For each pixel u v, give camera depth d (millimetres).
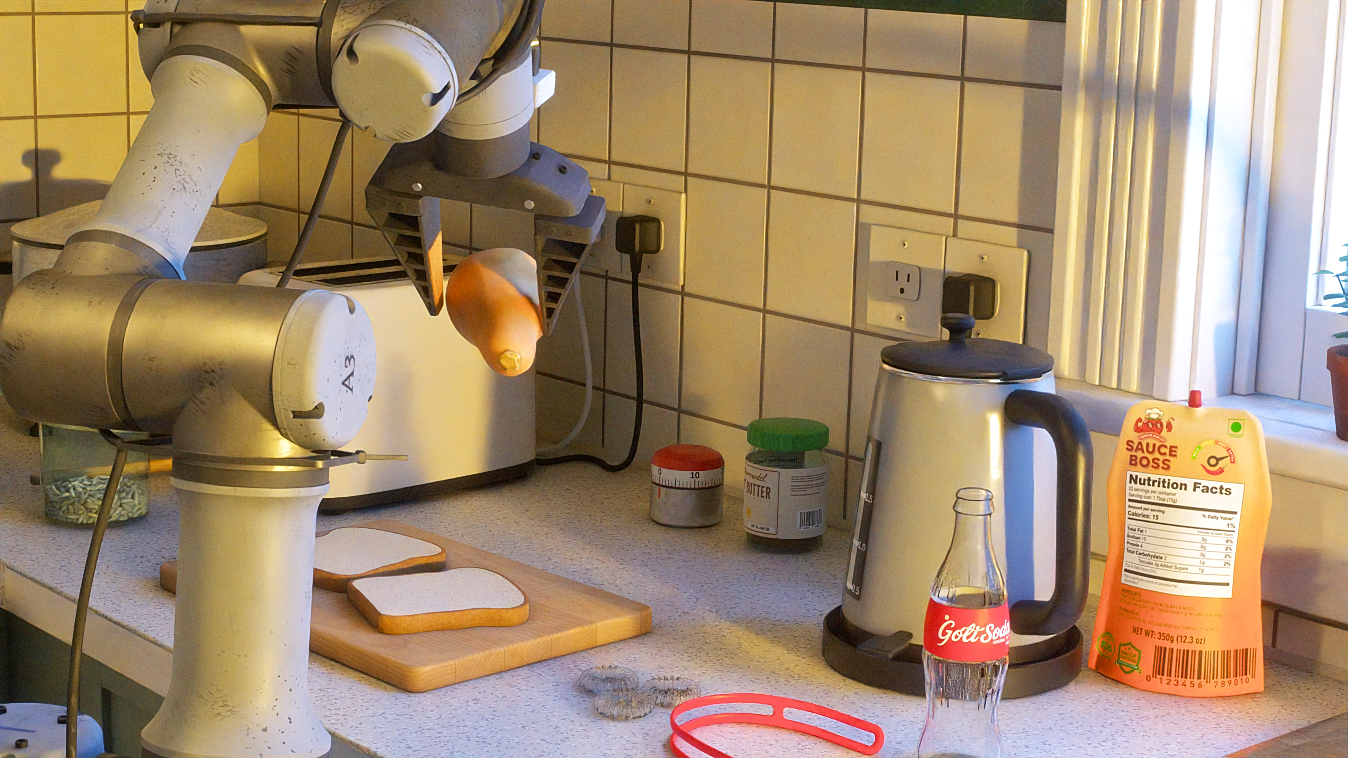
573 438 2175
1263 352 1702
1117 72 1679
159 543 1855
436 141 1338
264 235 2253
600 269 2174
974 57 1796
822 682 1565
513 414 2067
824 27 1916
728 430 2062
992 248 1795
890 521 1553
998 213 1795
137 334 1077
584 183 1361
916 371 1544
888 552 1554
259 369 1058
